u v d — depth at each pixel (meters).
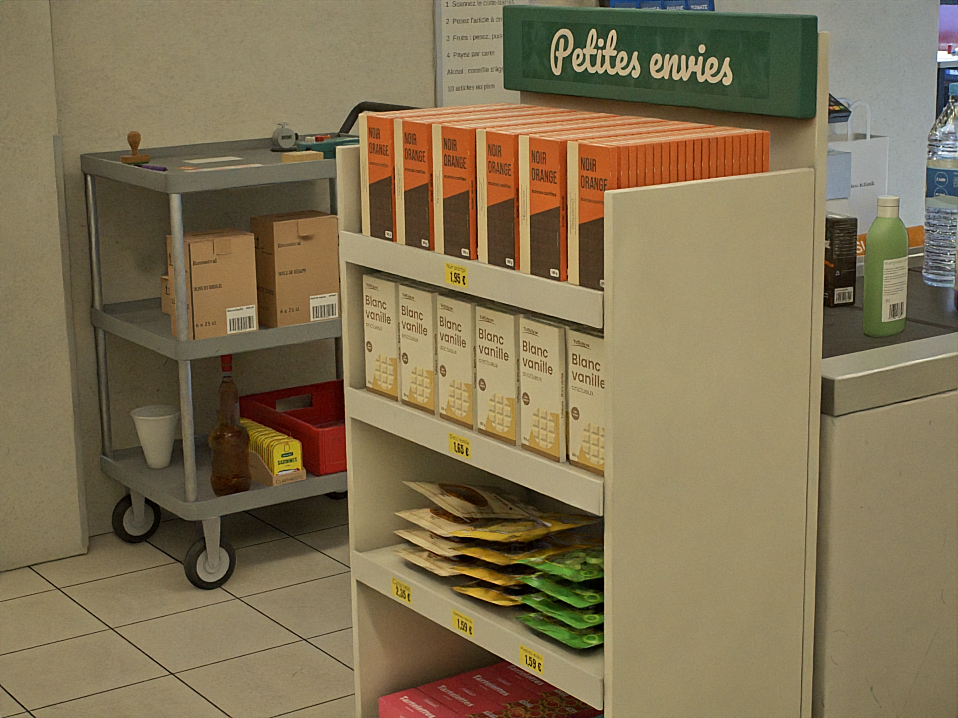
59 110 4.151
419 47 4.678
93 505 4.379
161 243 4.358
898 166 5.791
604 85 2.383
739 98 2.172
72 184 4.201
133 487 4.133
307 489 4.060
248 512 4.556
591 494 2.055
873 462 2.260
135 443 4.414
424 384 2.369
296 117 4.508
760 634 2.213
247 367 4.555
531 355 2.156
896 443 2.279
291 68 4.475
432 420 2.319
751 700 2.225
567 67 2.443
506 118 2.321
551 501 2.675
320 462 4.127
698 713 2.175
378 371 2.464
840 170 4.780
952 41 13.847
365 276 2.455
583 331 2.083
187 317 3.825
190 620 3.834
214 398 4.517
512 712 2.543
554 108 2.441
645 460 2.052
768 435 2.159
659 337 2.031
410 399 2.404
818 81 2.102
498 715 2.530
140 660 3.623
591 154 2.010
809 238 2.139
